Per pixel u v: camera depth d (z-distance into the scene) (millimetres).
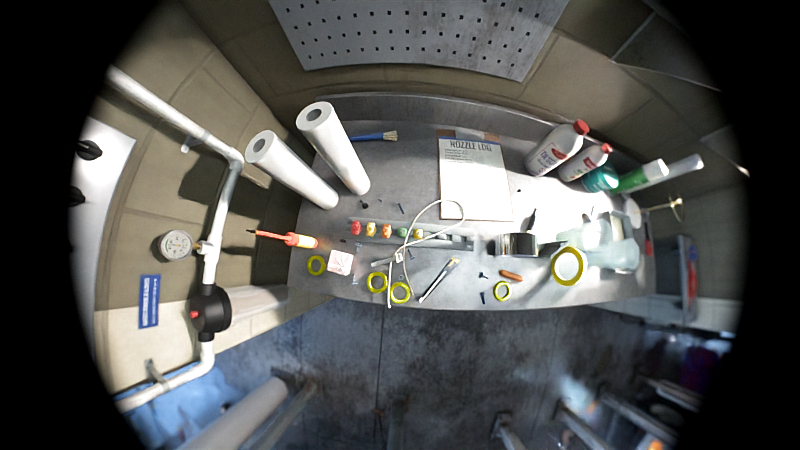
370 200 426
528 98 345
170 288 194
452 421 992
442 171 437
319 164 450
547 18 149
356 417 1000
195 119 210
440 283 385
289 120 499
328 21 201
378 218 416
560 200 428
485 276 382
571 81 253
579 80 241
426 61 297
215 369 1011
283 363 1088
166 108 118
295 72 316
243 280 420
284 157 212
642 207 428
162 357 142
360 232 392
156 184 160
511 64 263
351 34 234
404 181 436
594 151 302
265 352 1100
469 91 372
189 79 161
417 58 291
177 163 197
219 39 168
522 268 389
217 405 904
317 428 954
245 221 426
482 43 234
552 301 369
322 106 191
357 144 462
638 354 984
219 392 950
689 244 367
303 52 259
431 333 1167
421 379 1088
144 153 125
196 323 210
